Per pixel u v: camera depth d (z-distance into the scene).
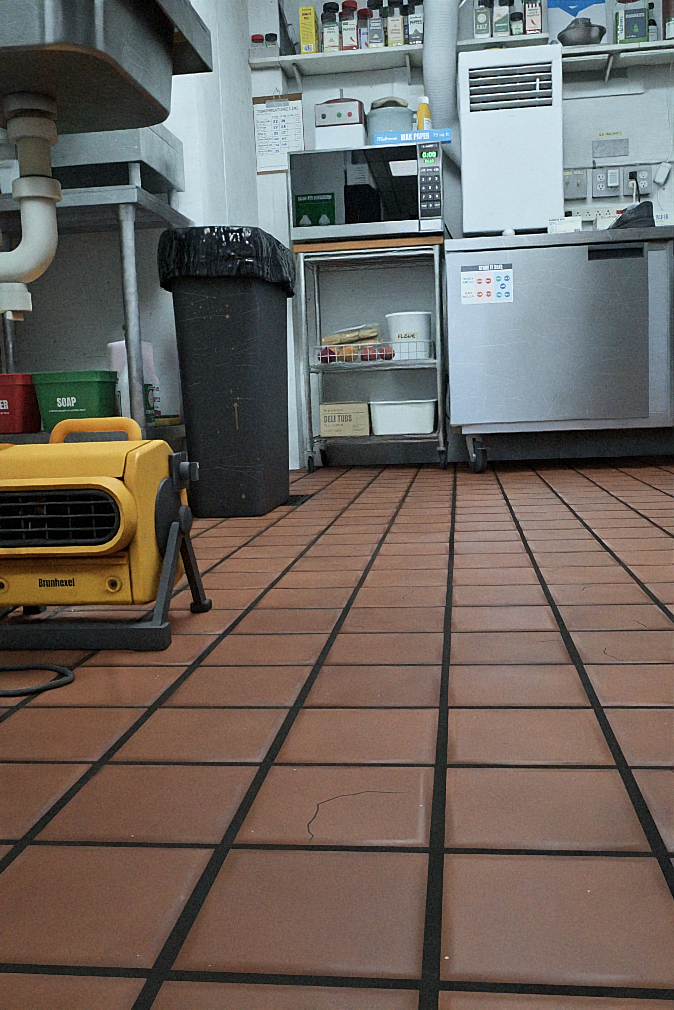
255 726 0.929
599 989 0.505
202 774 0.815
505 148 3.571
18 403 2.618
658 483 3.017
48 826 0.726
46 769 0.840
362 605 1.445
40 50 0.999
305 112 4.210
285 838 0.690
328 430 3.951
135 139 2.552
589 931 0.557
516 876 0.623
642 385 3.450
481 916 0.577
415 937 0.558
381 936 0.560
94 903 0.611
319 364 4.008
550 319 3.463
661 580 1.536
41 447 1.328
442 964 0.531
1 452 1.301
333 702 0.992
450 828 0.696
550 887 0.607
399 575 1.669
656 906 0.580
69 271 3.077
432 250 3.771
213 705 1.001
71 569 1.249
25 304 1.179
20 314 1.197
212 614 1.425
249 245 2.450
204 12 3.323
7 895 0.625
